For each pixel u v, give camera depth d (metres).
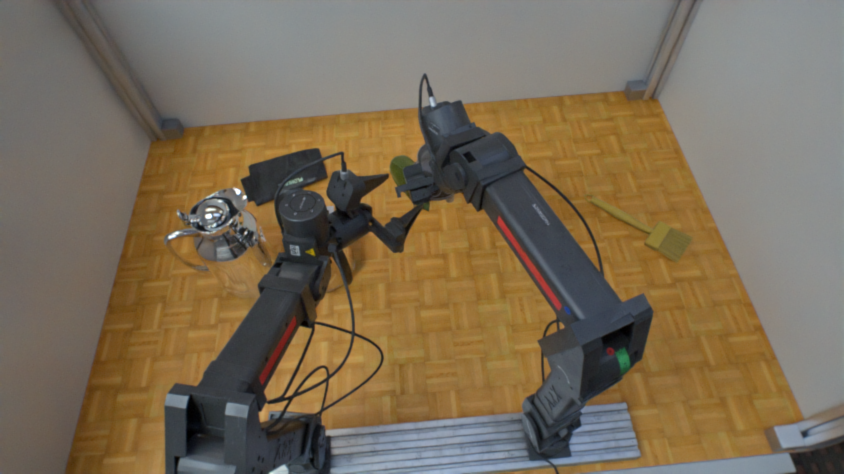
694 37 1.149
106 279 1.082
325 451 0.843
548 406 0.710
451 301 1.056
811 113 0.835
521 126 1.306
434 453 0.875
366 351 1.006
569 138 1.279
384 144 1.289
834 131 0.793
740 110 1.014
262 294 0.660
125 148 1.199
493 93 1.333
